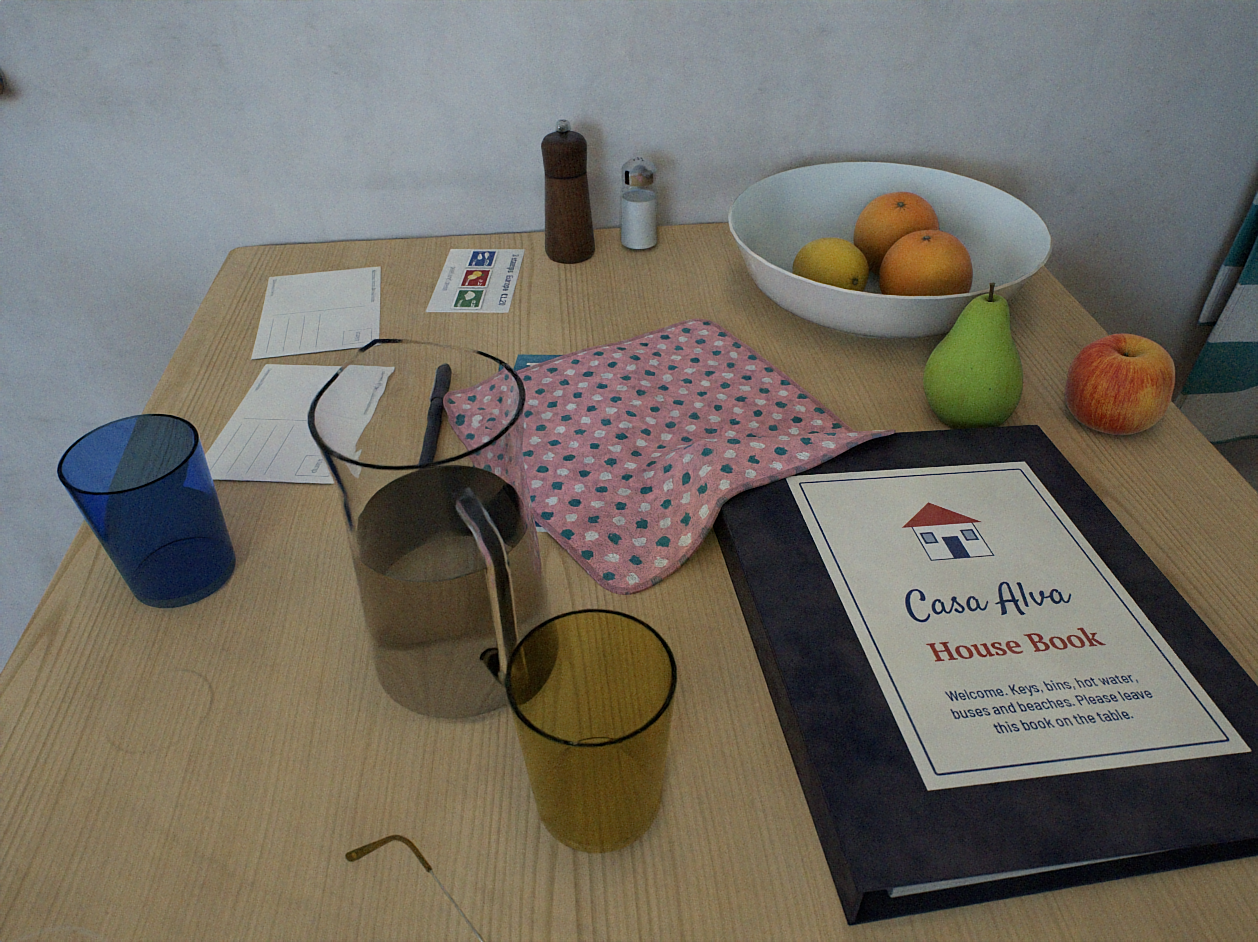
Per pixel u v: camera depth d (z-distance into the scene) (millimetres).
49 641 538
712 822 446
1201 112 946
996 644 494
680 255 908
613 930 407
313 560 587
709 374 741
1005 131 941
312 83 852
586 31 845
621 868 428
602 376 731
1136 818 418
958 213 863
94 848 439
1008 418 695
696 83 883
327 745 481
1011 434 647
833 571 531
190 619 550
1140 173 984
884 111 917
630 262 898
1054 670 482
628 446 662
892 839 403
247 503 630
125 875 429
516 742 481
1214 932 403
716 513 571
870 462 614
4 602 1238
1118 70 911
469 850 436
